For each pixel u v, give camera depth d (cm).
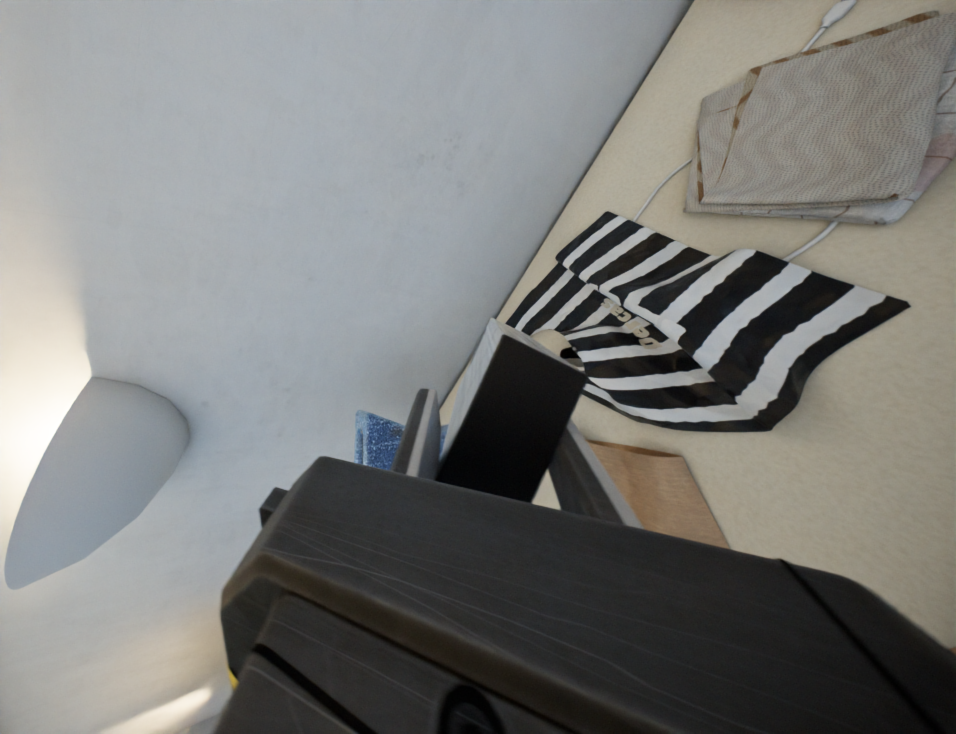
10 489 38.9
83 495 29.9
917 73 20.6
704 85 33.0
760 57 29.4
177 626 72.9
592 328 36.2
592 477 6.5
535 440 8.0
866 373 21.0
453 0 28.6
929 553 18.0
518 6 30.7
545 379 8.2
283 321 40.1
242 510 58.2
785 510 22.8
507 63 33.2
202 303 35.1
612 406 33.5
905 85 20.9
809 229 24.6
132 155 26.4
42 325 30.7
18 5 20.5
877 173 20.9
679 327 27.0
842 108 23.5
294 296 38.7
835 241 23.3
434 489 5.5
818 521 21.5
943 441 18.3
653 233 34.1
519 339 9.7
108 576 54.5
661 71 37.3
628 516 5.5
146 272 31.5
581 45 35.0
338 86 29.0
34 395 33.9
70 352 32.9
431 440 9.4
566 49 34.6
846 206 22.4
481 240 44.5
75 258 28.8
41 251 27.7
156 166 27.4
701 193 29.9
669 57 36.8
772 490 23.5
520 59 33.4
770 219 26.6
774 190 25.2
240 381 42.6
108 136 25.3
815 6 26.9
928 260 19.9
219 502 54.6
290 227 34.2
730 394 24.7
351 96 29.8
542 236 48.4
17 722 70.1
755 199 25.8
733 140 28.9
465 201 40.2
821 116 24.4
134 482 34.0
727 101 30.4
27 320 30.0
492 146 37.6
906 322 20.1
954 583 17.3
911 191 19.8
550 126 38.9
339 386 49.9
